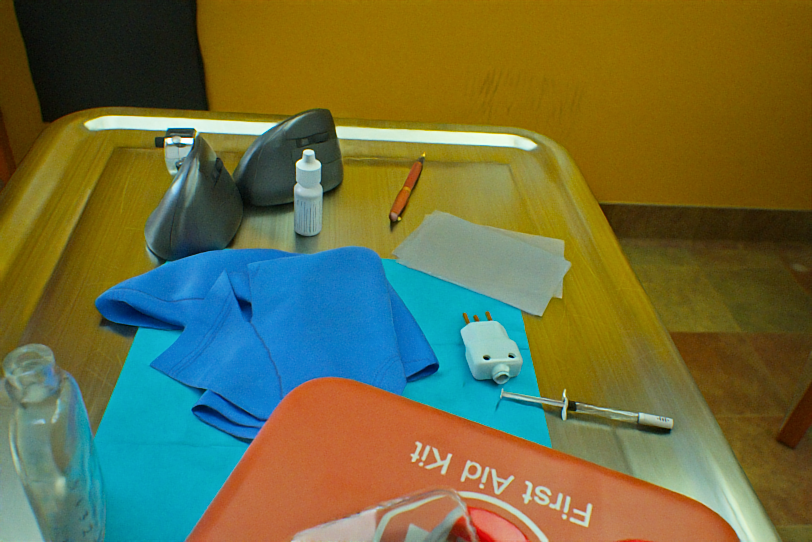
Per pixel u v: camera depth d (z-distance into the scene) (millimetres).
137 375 493
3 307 533
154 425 461
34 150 692
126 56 1714
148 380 491
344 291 553
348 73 1891
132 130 763
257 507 330
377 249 639
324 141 701
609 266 636
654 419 497
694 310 2078
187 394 484
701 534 343
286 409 377
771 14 1897
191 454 447
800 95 2056
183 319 529
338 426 371
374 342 523
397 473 352
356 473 350
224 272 545
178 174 592
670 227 2308
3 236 586
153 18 1679
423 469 355
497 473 358
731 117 2080
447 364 532
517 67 1924
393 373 499
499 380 516
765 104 2063
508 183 755
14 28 1743
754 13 1891
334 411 378
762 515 440
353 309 544
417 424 377
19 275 563
